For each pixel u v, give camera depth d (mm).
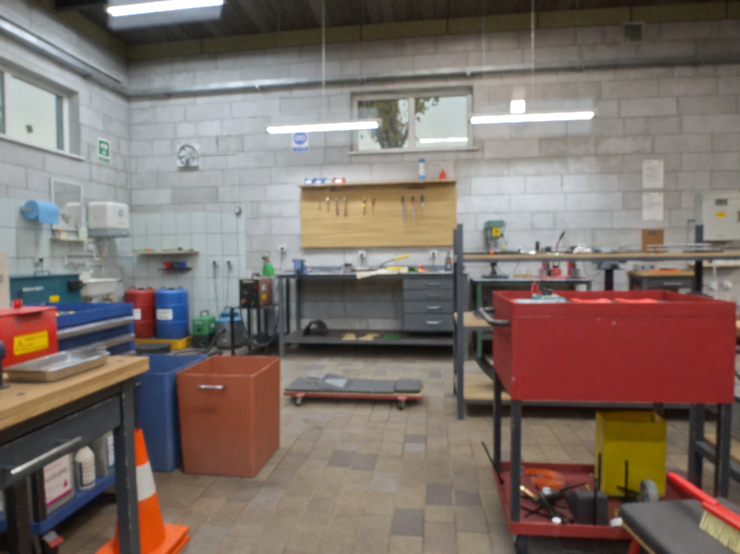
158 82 5397
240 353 4879
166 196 5445
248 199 5313
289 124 4603
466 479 2074
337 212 5124
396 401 3212
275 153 5248
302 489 2004
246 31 5147
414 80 5007
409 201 5035
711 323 1348
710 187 4661
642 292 1790
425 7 4699
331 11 4753
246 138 5284
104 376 1061
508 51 4865
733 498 1849
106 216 4724
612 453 1656
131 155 5483
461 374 2824
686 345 1360
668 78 4666
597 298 1813
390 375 3914
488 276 4536
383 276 4483
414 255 5091
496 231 4544
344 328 5232
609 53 4731
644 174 4736
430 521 1749
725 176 4637
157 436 2157
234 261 5368
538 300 1578
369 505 1866
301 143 5198
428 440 2525
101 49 4987
